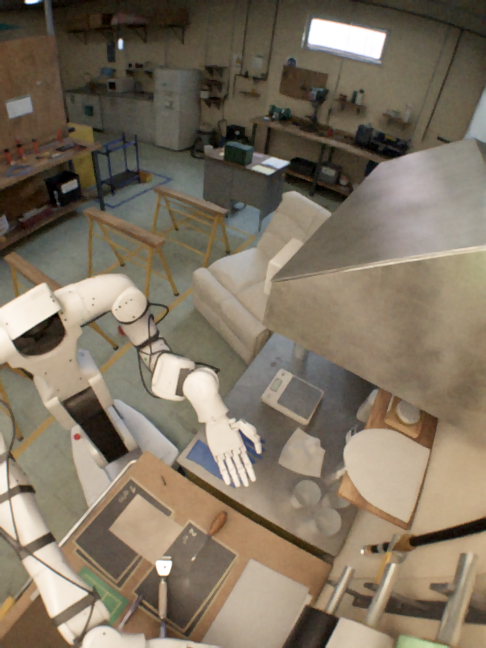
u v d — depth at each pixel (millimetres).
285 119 4478
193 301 2686
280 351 1437
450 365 397
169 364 707
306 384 1293
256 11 3546
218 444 726
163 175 4552
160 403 2148
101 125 5723
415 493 655
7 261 1901
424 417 809
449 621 224
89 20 4335
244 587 805
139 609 722
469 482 505
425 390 449
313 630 444
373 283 390
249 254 2669
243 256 2629
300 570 856
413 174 664
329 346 503
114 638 407
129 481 983
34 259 2982
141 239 2192
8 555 1324
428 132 3612
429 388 442
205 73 4584
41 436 1844
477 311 331
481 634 252
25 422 1882
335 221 599
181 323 2648
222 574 827
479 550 366
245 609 760
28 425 1873
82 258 3063
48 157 2733
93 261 3049
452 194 446
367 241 438
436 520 534
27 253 3036
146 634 676
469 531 355
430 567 451
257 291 2350
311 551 1041
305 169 4528
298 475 1073
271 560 871
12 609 633
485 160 540
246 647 683
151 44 4606
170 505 953
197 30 4109
